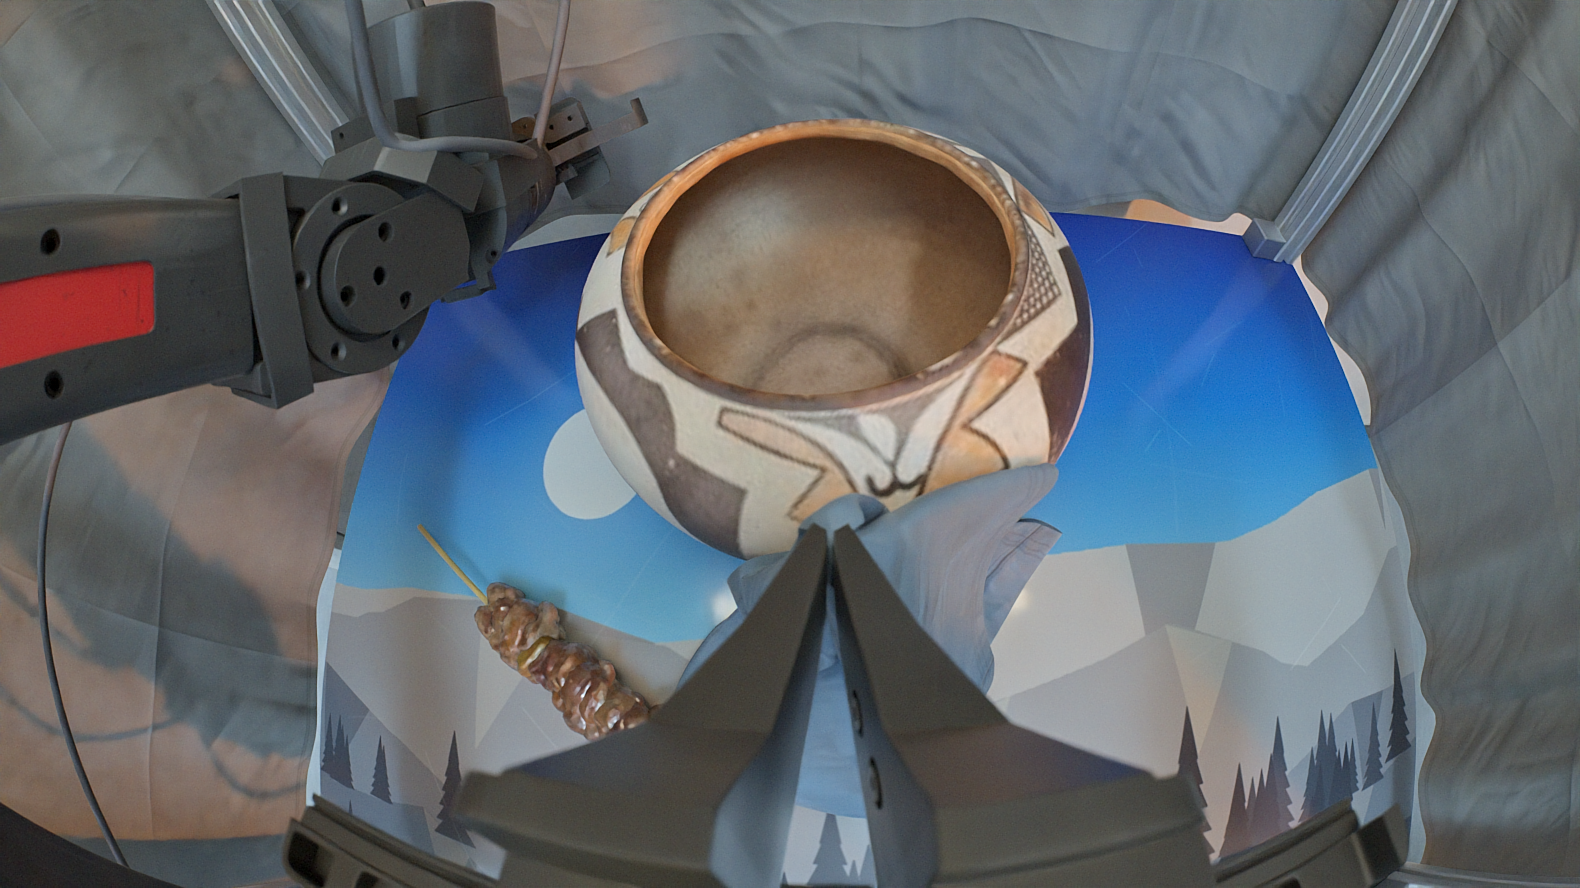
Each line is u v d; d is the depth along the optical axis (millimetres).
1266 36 198
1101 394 303
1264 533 251
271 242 79
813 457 163
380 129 104
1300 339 307
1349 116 203
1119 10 212
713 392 168
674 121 329
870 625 75
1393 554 223
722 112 330
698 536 193
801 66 286
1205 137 298
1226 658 224
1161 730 214
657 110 315
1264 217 352
